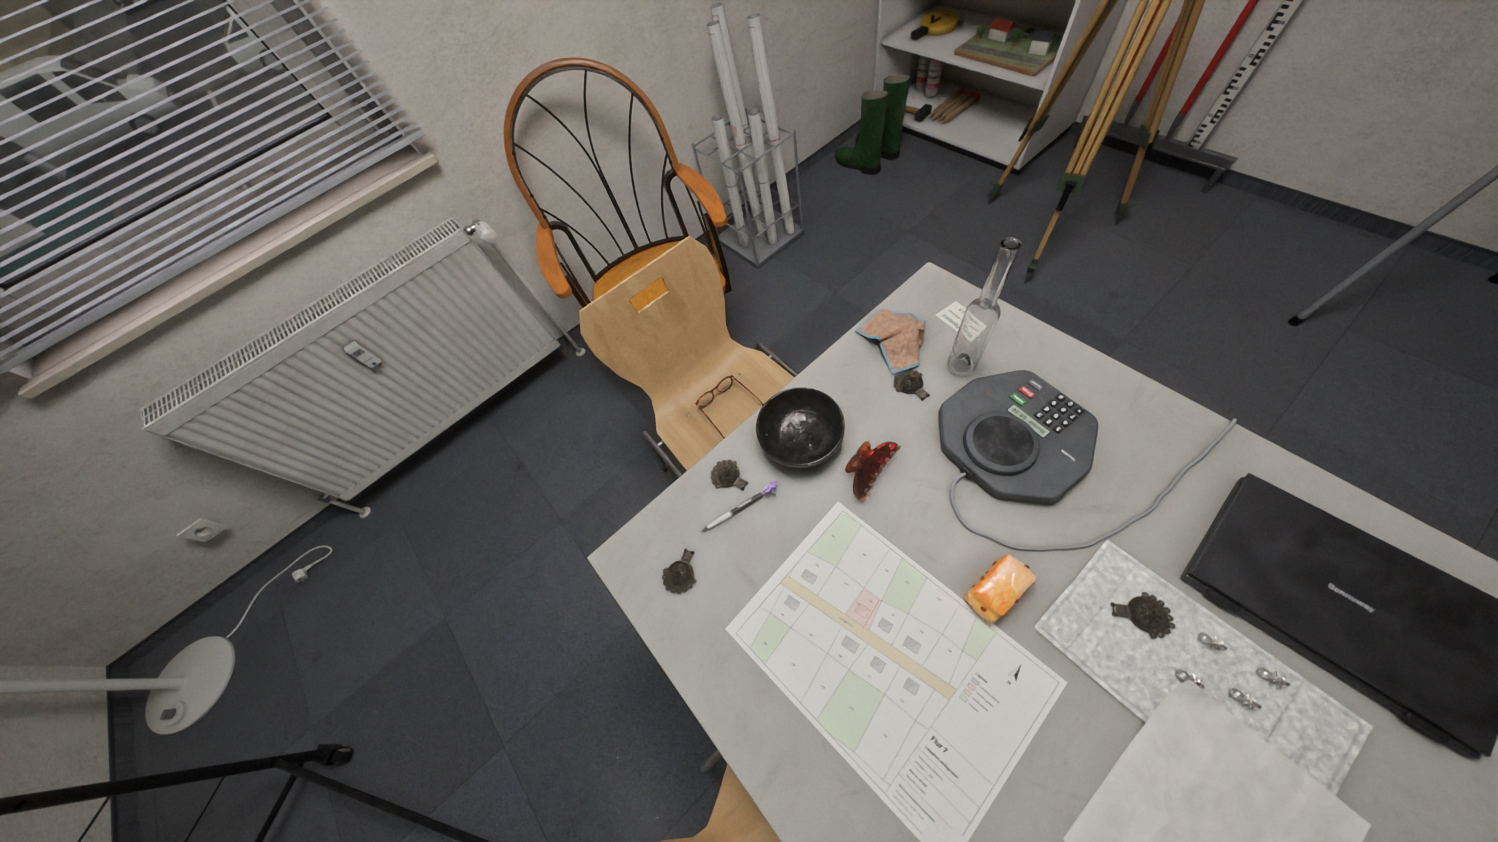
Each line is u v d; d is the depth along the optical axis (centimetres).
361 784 140.8
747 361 137.9
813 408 91.3
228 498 160.3
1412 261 168.6
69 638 154.1
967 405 85.5
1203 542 70.3
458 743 142.0
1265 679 62.3
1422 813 54.5
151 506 146.9
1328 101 164.5
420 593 167.8
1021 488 76.8
